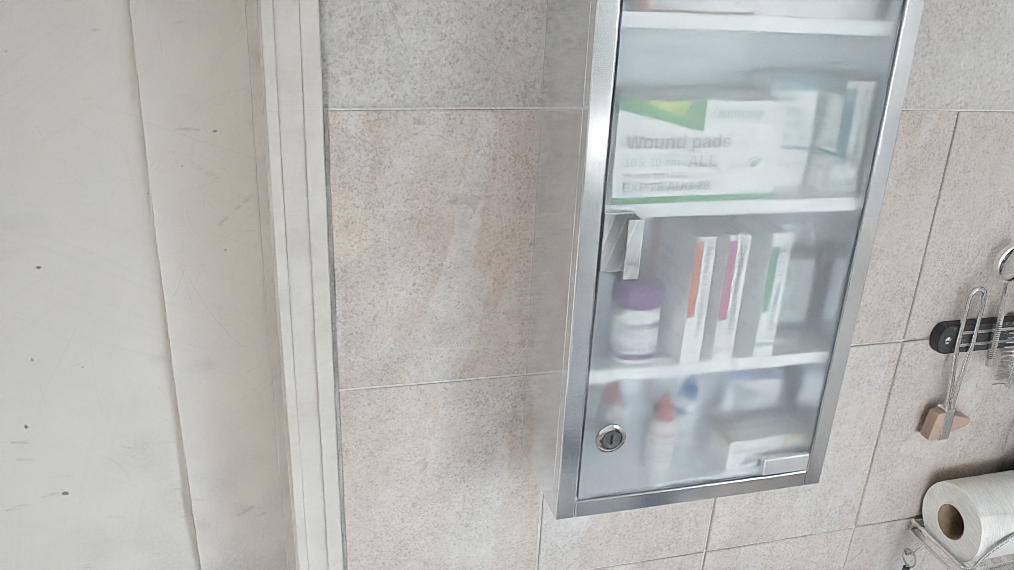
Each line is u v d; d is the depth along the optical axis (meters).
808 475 0.755
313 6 0.594
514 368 0.764
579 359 0.643
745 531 0.923
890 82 0.618
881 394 0.894
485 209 0.696
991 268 0.865
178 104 0.711
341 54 0.626
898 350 0.876
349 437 0.749
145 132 0.713
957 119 0.782
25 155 0.707
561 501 0.693
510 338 0.750
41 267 0.747
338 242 0.675
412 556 0.819
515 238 0.713
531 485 0.822
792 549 0.955
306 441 0.734
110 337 0.789
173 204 0.742
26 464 0.817
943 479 0.976
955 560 0.913
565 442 0.670
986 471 0.992
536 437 0.743
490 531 0.831
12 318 0.758
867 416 0.902
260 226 0.740
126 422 0.826
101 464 0.837
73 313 0.771
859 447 0.917
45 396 0.795
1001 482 0.923
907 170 0.789
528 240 0.717
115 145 0.723
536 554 0.863
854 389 0.881
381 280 0.697
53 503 0.840
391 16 0.625
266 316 0.806
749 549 0.936
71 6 0.672
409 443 0.767
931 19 0.741
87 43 0.686
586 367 0.647
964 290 0.867
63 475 0.831
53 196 0.726
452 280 0.714
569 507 0.698
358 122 0.641
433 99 0.657
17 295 0.751
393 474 0.776
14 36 0.670
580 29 0.572
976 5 0.747
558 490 0.688
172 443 0.848
